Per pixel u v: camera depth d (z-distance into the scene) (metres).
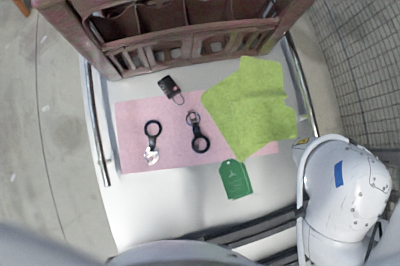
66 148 1.163
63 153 1.161
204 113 0.569
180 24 0.549
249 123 0.564
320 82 1.272
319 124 1.261
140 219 0.552
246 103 0.561
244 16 0.557
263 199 0.574
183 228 0.558
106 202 0.548
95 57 0.395
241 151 0.567
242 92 0.565
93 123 0.472
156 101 0.563
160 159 0.559
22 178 1.134
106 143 0.553
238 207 0.569
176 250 0.085
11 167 1.130
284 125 0.580
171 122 0.564
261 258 0.568
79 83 1.180
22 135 1.144
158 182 0.559
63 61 1.177
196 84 0.573
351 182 0.179
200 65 0.575
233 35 0.450
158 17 0.493
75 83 1.178
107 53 0.403
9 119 1.138
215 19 0.554
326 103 1.270
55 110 1.165
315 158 0.243
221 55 0.548
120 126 0.555
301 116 0.569
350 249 0.188
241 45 0.585
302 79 0.507
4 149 1.129
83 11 0.260
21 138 1.142
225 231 0.549
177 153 0.562
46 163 1.151
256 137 0.559
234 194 0.567
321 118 1.264
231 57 0.565
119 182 0.552
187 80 0.572
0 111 1.134
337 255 0.187
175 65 0.555
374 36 1.328
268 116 0.569
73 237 1.145
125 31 0.519
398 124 1.313
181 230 0.558
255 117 0.566
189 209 0.561
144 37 0.380
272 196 0.576
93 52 0.373
